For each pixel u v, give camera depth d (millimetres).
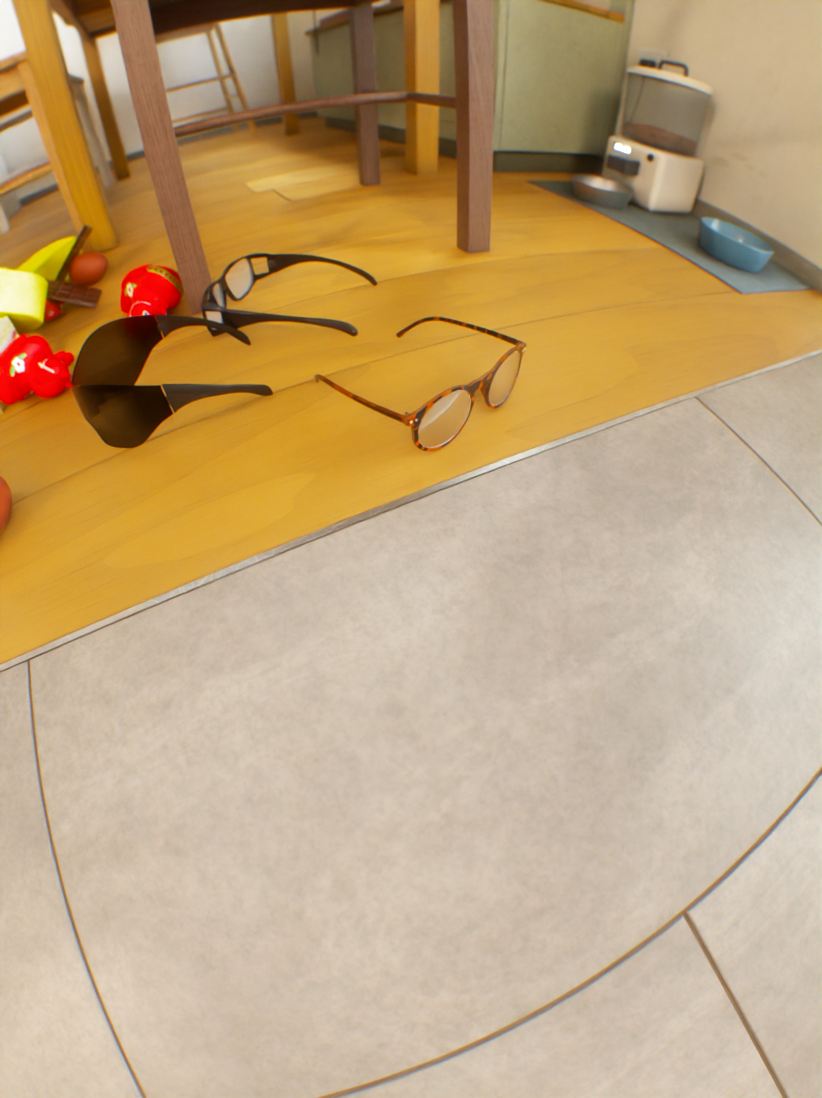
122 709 234
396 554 290
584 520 301
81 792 205
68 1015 130
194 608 271
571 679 241
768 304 530
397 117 1024
